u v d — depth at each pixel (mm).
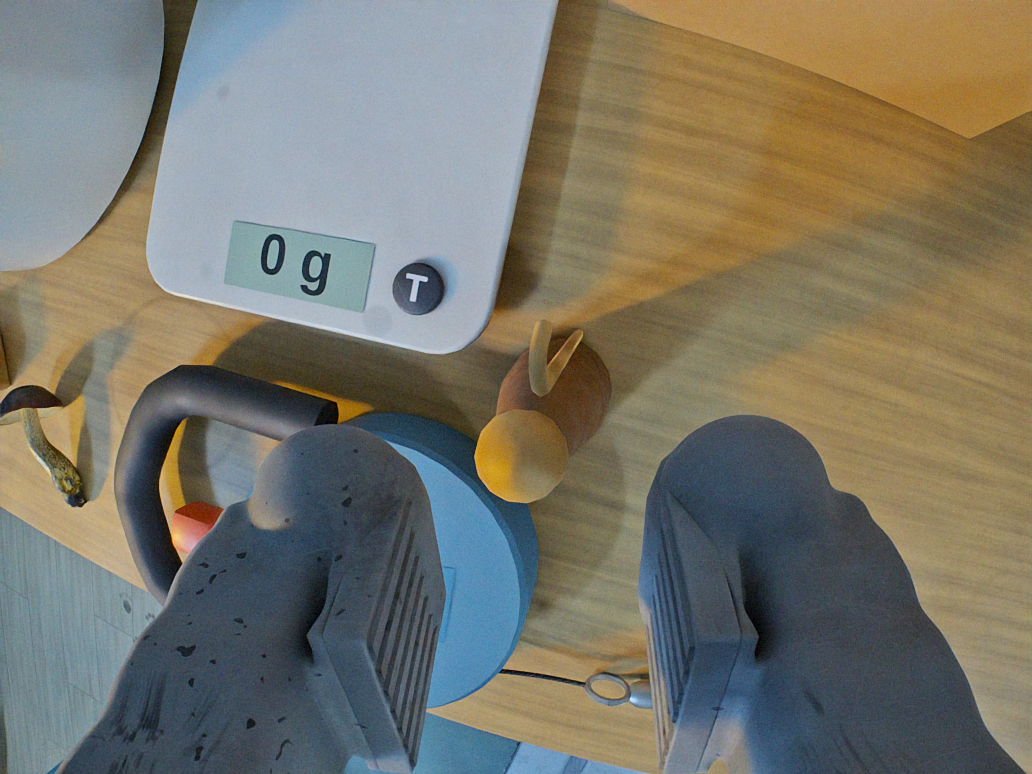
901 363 190
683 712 73
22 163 175
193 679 65
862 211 185
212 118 206
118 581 1316
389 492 92
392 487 93
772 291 195
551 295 210
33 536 1369
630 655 223
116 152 216
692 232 198
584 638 226
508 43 183
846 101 180
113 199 239
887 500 197
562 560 223
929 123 175
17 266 230
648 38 191
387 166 196
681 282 201
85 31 174
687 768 81
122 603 1326
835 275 190
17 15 147
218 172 208
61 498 271
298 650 73
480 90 187
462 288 197
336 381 230
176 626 73
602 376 192
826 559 76
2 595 1447
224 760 56
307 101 198
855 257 188
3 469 279
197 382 212
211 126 206
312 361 230
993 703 196
